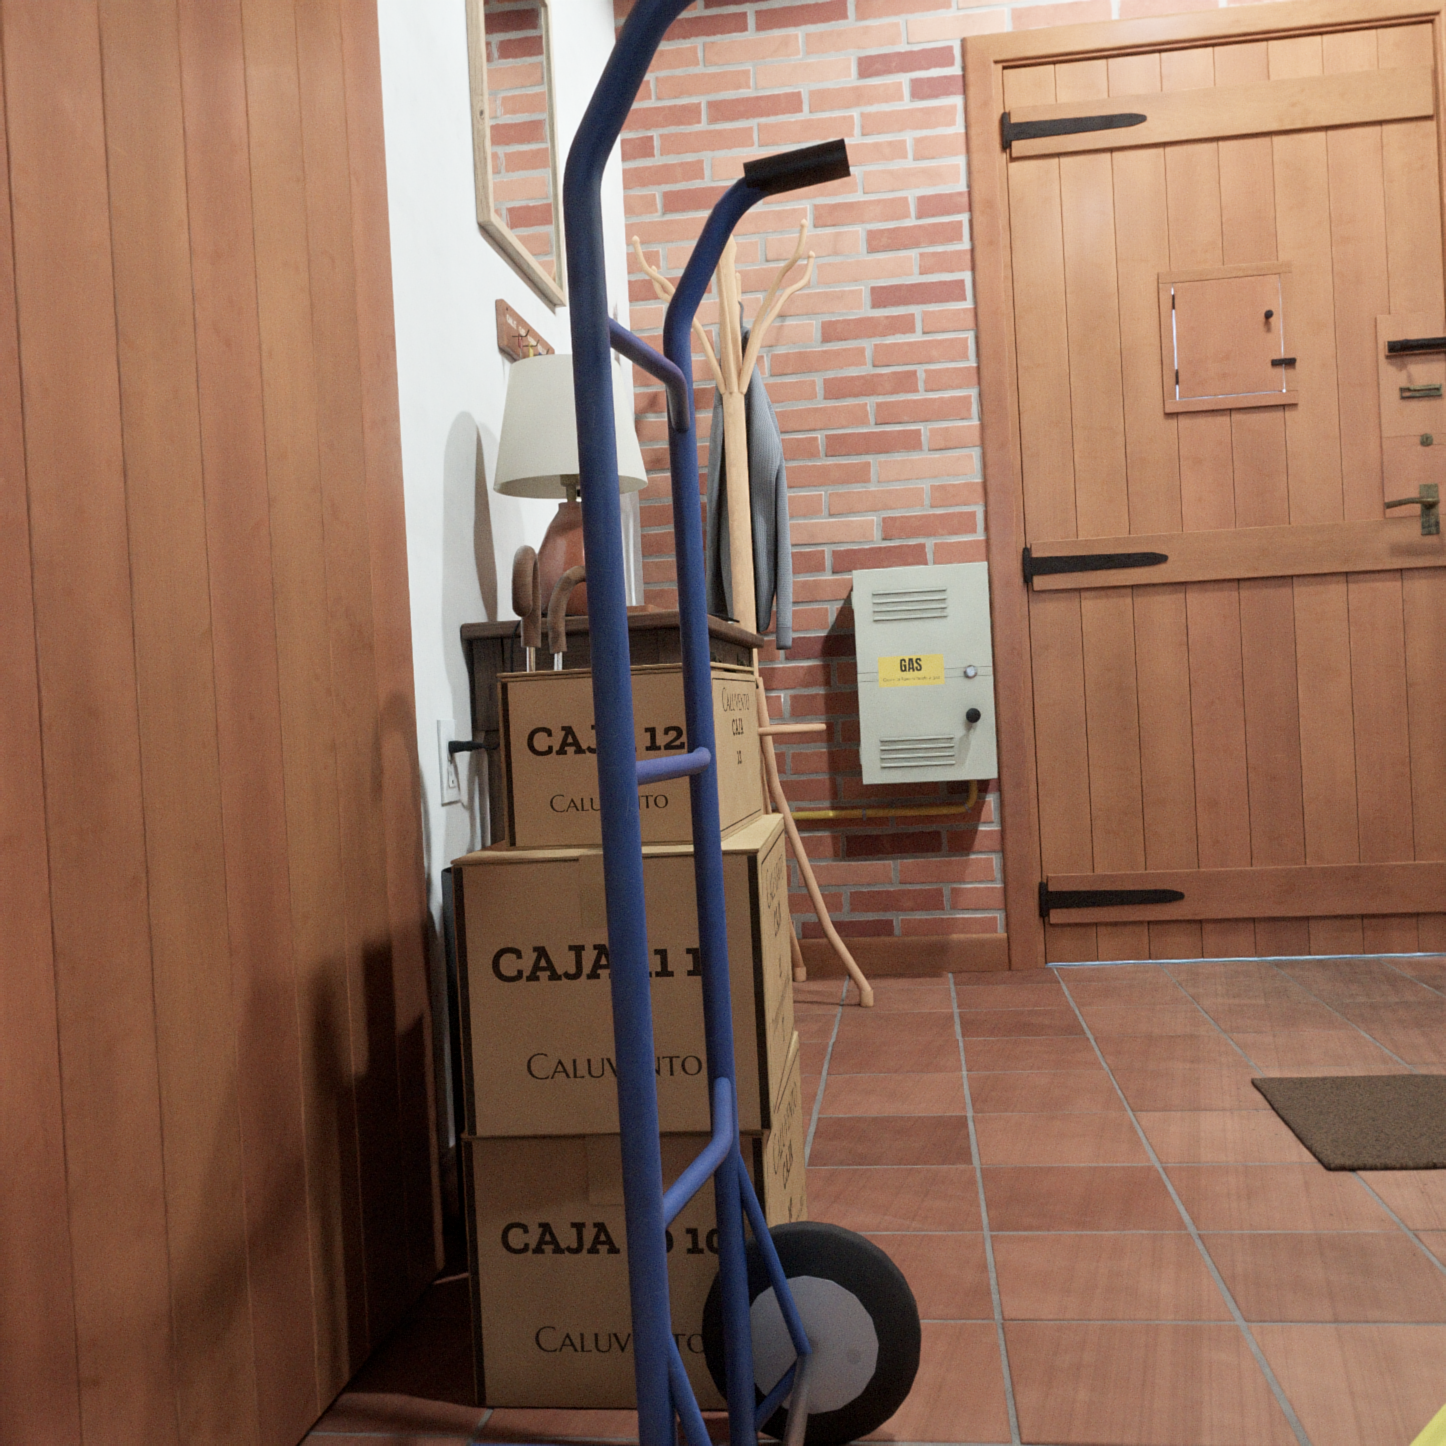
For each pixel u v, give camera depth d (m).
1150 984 3.154
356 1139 1.454
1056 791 3.402
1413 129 3.268
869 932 3.455
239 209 1.293
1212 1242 1.677
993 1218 1.792
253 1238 1.223
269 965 1.278
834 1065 2.589
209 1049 1.164
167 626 1.131
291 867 1.333
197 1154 1.137
